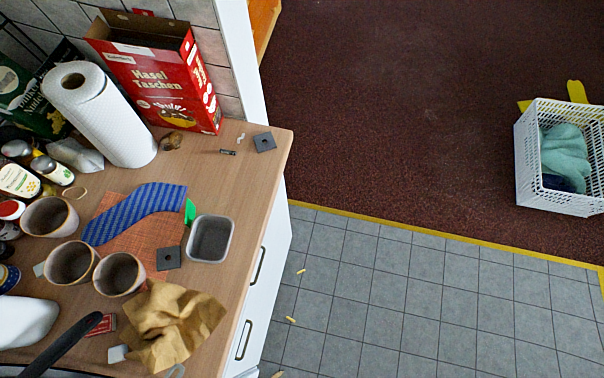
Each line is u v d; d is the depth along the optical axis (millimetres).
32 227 739
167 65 675
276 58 2184
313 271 1638
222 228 787
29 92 771
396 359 1488
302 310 1565
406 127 1983
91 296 727
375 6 2391
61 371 669
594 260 1680
